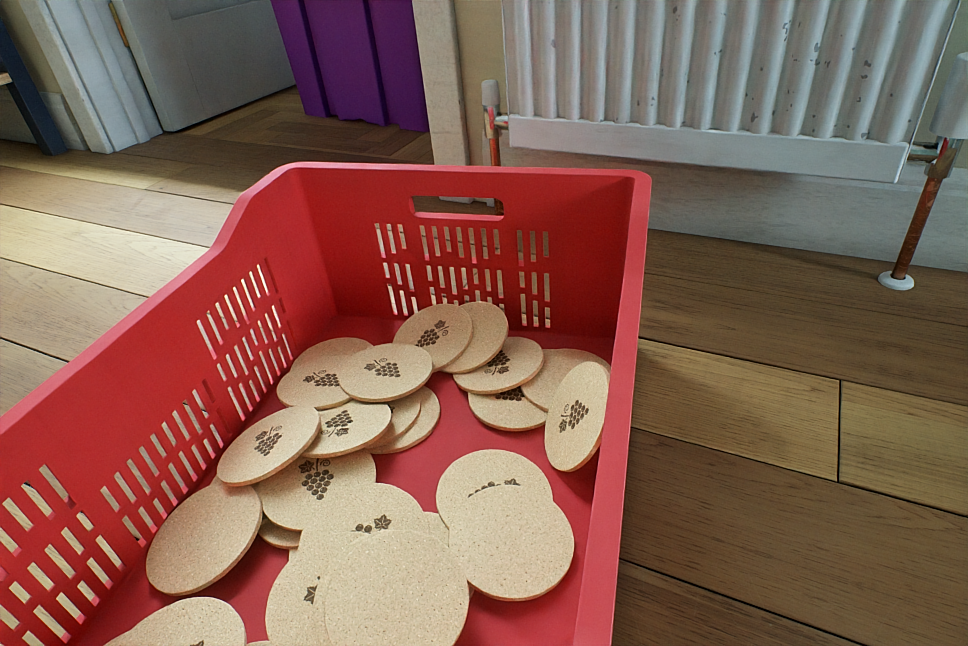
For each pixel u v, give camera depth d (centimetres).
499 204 94.8
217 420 57.0
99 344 44.9
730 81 68.6
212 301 55.1
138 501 48.6
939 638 41.5
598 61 73.6
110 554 51.7
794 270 80.1
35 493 57.9
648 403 62.0
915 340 66.9
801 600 44.3
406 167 62.7
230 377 58.3
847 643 41.6
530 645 41.6
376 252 69.3
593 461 54.4
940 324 68.8
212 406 56.2
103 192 121.3
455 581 42.4
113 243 101.8
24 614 40.0
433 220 65.0
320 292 73.3
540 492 51.3
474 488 51.3
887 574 45.4
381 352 66.4
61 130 144.0
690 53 69.0
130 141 144.1
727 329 70.9
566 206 60.3
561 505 50.8
